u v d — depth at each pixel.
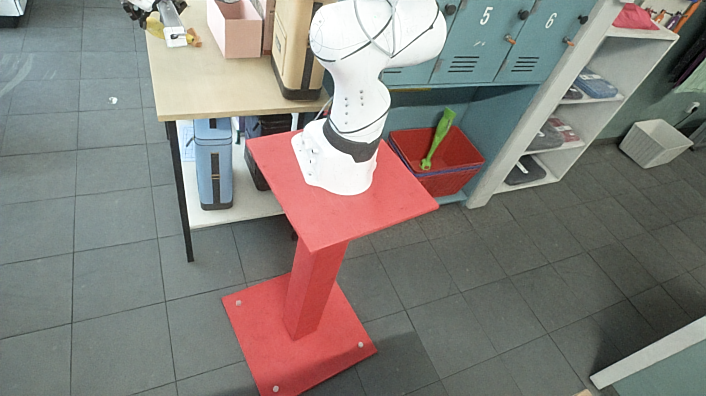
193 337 1.391
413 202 0.896
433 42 0.673
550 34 1.402
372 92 0.684
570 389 1.579
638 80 1.927
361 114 0.725
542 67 1.525
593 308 1.893
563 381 1.597
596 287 1.990
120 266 1.505
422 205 0.896
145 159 1.891
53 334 1.293
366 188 0.887
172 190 1.804
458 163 2.085
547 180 2.389
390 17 0.607
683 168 3.061
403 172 0.959
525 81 1.559
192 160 1.658
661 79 2.609
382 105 0.725
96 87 2.158
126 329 1.357
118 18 2.681
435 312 1.683
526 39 1.374
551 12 1.322
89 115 2.003
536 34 1.374
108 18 2.653
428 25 0.641
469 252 1.957
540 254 2.060
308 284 1.150
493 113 1.867
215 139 1.259
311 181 0.855
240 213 1.533
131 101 2.145
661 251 2.304
